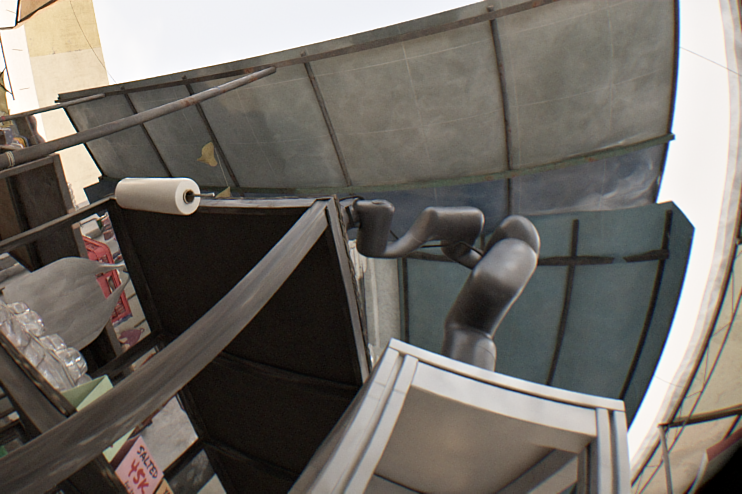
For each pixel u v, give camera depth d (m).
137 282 0.875
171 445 1.089
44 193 1.537
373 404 0.209
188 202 0.620
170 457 1.012
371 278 2.583
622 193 1.240
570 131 1.423
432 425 0.218
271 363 0.597
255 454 0.625
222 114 2.870
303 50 2.353
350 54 2.146
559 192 1.531
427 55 1.848
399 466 0.228
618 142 1.251
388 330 2.565
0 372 0.252
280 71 2.477
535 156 1.610
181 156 3.347
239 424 0.664
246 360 0.636
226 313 0.313
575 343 1.160
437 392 0.202
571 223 1.455
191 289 0.751
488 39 1.652
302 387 0.517
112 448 0.215
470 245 0.626
